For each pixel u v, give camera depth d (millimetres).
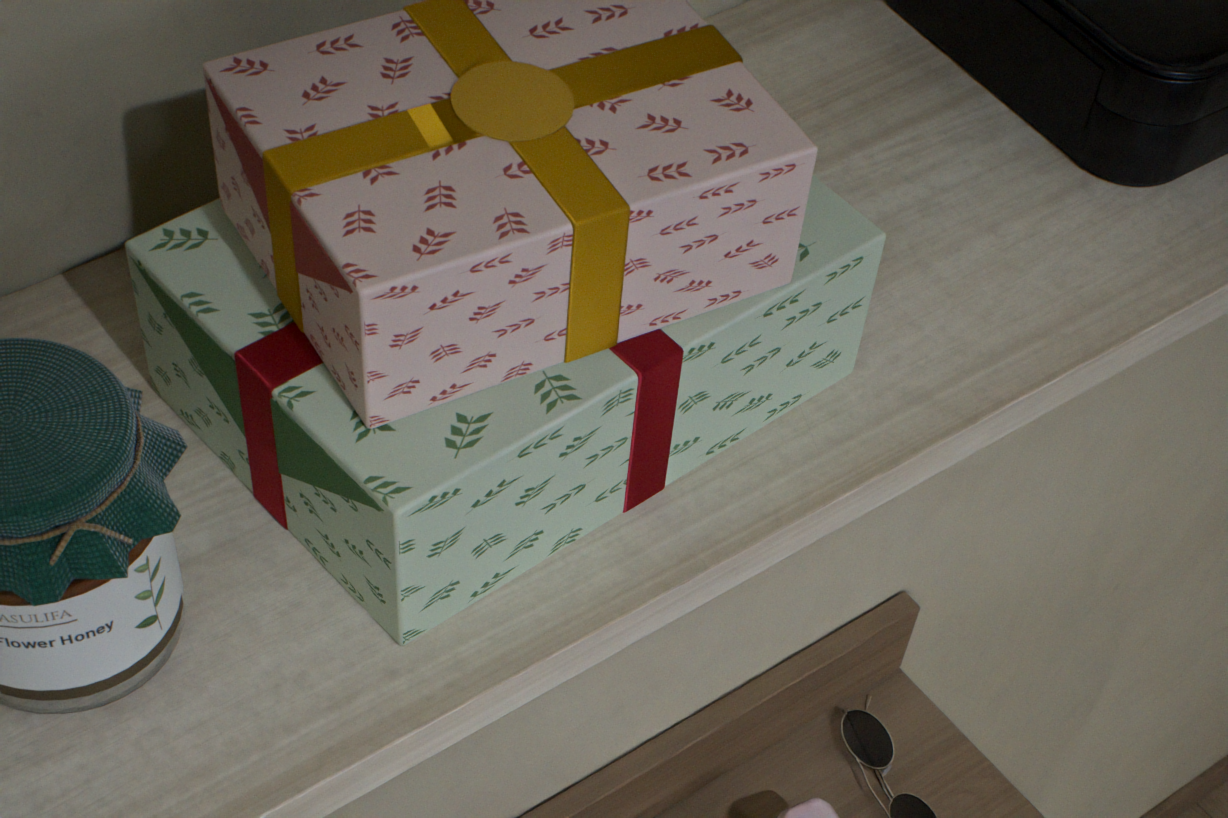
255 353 510
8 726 508
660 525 573
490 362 505
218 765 509
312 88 497
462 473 497
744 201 509
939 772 1270
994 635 1453
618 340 527
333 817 988
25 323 588
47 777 501
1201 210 684
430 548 510
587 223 482
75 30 542
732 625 1133
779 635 1189
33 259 593
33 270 597
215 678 525
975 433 618
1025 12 670
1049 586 1452
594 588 557
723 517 578
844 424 605
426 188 481
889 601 1254
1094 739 1878
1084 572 1481
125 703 517
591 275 498
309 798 512
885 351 625
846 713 1266
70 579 462
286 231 490
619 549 566
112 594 480
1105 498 1389
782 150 505
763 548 579
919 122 692
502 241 474
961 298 644
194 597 539
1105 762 1976
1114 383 1239
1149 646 1759
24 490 447
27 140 559
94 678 501
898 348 627
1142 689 1856
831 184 668
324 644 535
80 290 598
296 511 541
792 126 511
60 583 459
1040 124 693
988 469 1209
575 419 516
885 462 598
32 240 588
